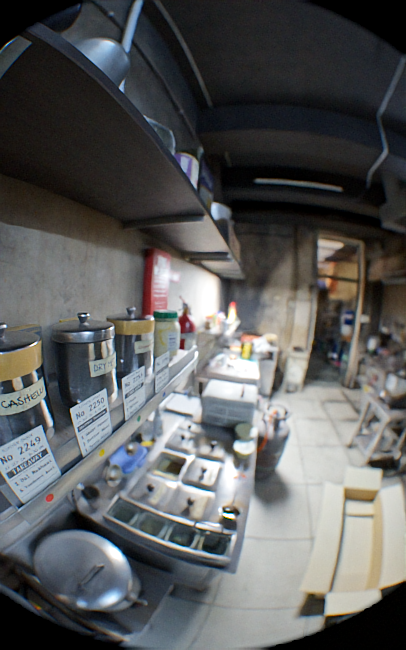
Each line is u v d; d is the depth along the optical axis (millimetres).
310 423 2174
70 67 58
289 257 3206
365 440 1389
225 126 1126
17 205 282
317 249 3024
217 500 550
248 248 3412
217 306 2623
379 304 2723
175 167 328
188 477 652
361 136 774
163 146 269
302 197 1998
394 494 586
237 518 460
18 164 206
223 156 1930
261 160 1897
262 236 3307
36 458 136
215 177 1920
